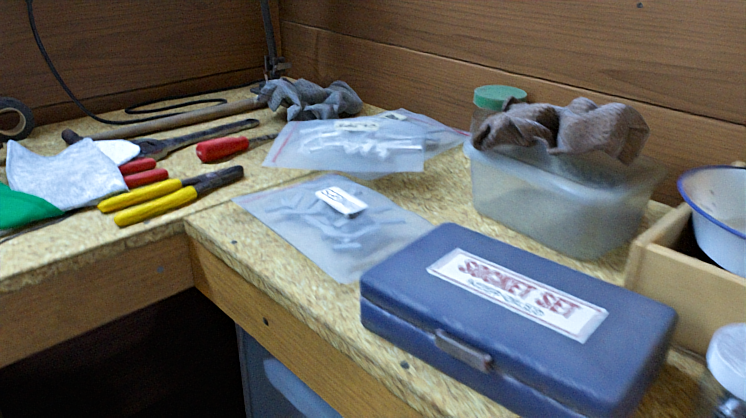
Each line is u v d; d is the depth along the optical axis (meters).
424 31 0.809
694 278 0.396
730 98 0.557
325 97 0.884
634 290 0.432
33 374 1.036
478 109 0.781
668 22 0.577
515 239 0.563
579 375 0.336
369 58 0.906
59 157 0.701
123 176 0.684
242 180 0.677
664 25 0.580
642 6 0.590
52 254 0.531
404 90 0.871
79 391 1.109
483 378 0.375
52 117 0.844
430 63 0.818
